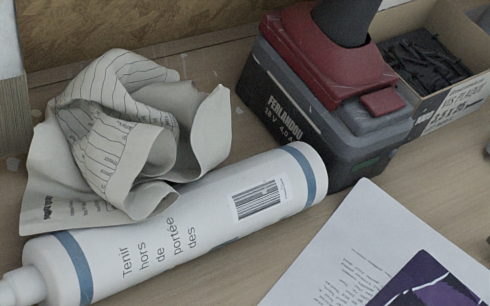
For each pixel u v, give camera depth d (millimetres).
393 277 604
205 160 536
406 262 618
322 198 605
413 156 705
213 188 545
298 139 639
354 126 599
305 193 585
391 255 619
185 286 546
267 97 655
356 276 595
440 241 629
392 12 736
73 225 494
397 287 599
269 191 564
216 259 568
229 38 734
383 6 720
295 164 584
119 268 493
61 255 475
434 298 603
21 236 532
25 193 549
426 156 711
